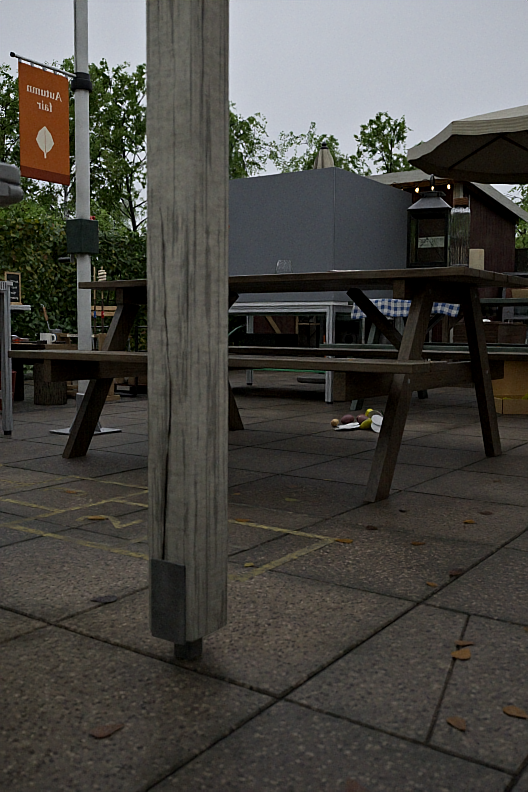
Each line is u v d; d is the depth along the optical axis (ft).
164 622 4.158
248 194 19.696
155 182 4.009
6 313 12.927
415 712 3.684
